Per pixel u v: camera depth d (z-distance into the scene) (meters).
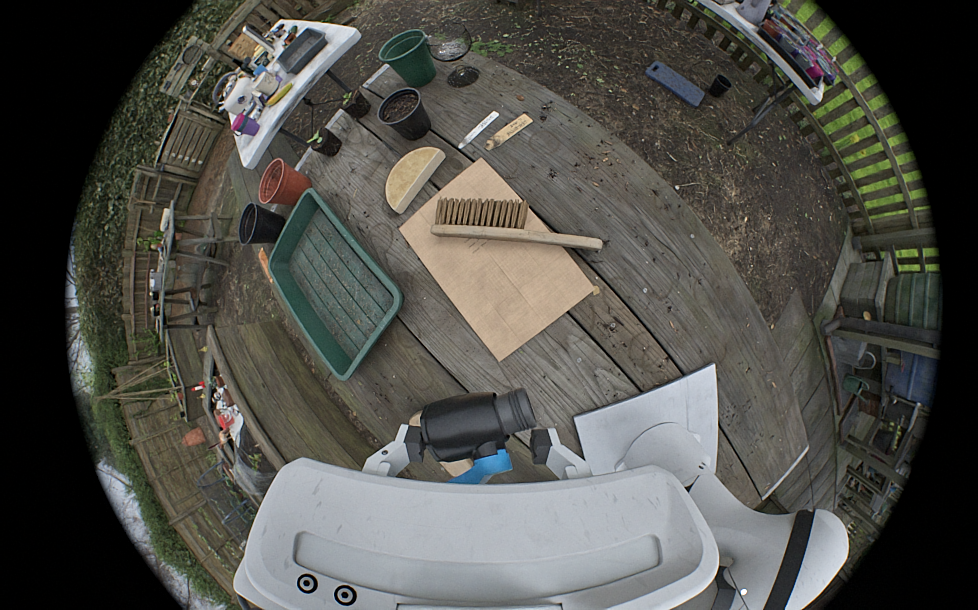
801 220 0.881
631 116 1.039
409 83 0.386
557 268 0.395
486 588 0.050
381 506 0.075
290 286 0.458
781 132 0.819
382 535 0.063
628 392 0.397
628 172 0.366
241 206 1.524
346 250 0.449
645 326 0.392
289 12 0.800
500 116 0.388
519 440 0.436
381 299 0.447
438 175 0.414
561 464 0.123
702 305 0.365
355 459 1.243
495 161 0.398
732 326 0.357
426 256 0.424
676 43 0.882
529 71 1.089
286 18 0.856
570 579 0.053
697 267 0.362
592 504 0.083
